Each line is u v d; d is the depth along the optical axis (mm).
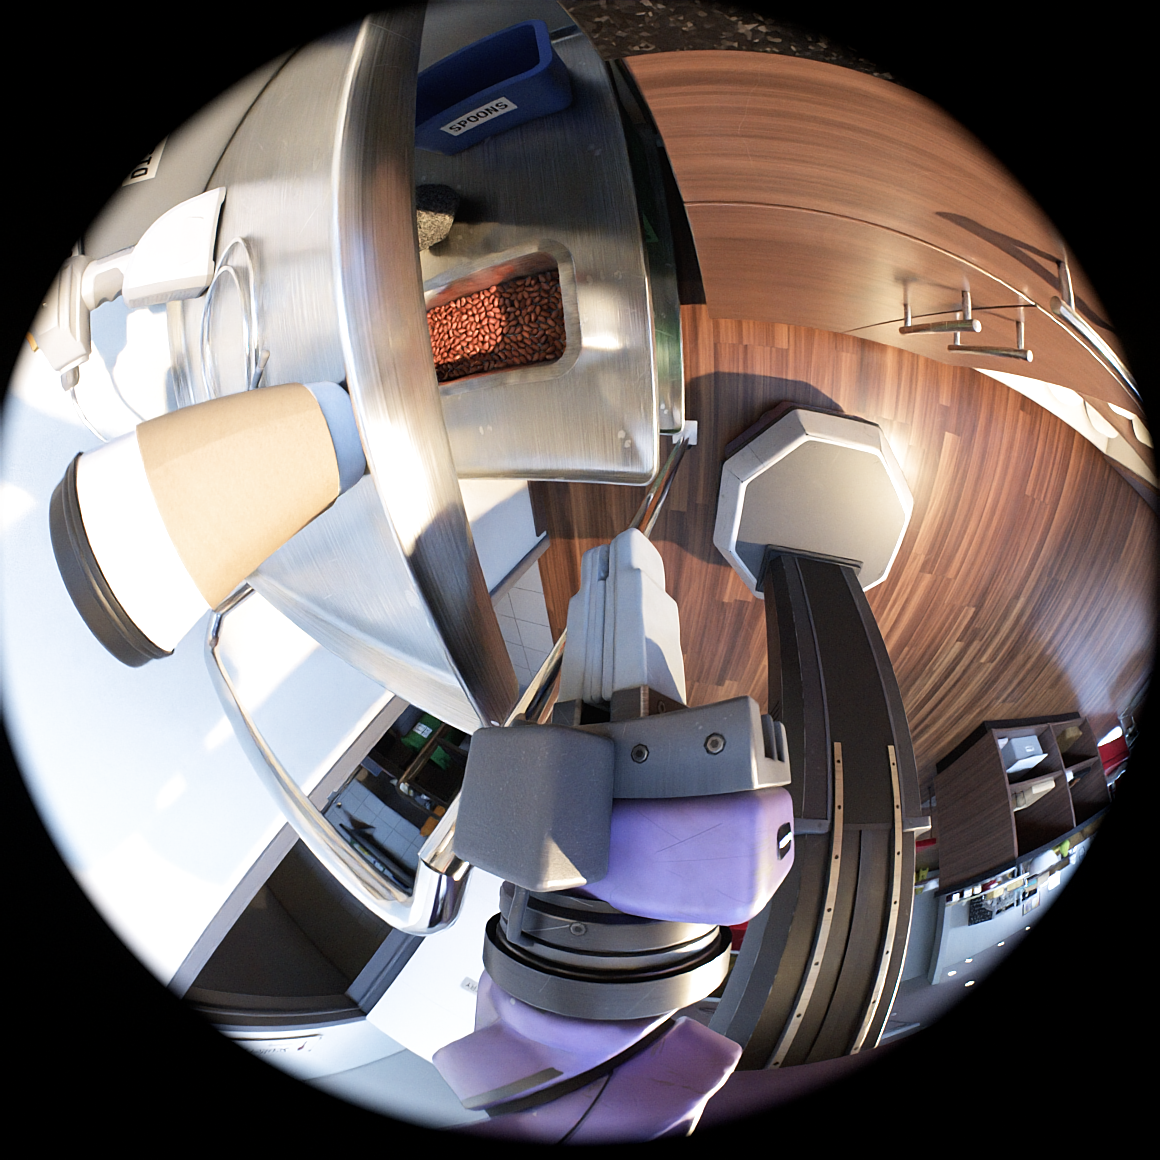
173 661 214
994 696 619
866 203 55
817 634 436
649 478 413
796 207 93
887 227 67
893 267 110
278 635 390
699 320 648
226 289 82
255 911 584
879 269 125
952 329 110
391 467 70
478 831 54
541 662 1703
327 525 144
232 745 285
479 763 66
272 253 62
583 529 1144
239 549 59
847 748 271
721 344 662
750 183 82
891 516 488
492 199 258
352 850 113
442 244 318
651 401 366
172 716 196
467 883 93
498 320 364
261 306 81
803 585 539
